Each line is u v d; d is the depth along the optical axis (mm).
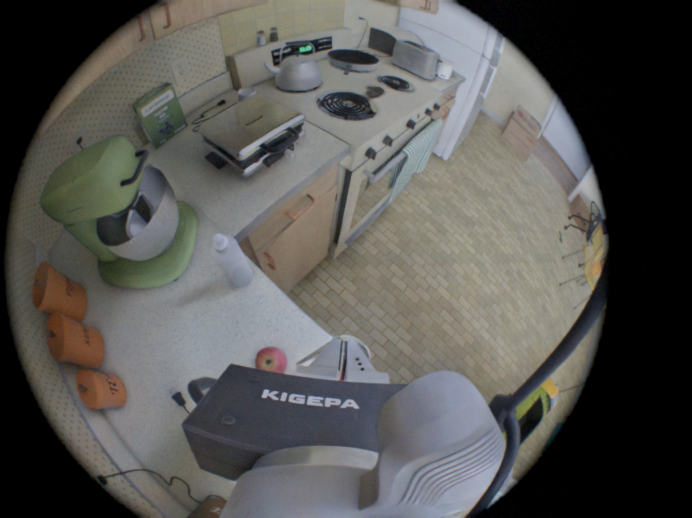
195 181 685
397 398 51
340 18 860
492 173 1928
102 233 439
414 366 1335
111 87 464
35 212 456
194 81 739
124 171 329
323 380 139
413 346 1380
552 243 1649
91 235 443
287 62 758
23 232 418
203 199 659
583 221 1607
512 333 1364
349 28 914
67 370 390
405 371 1327
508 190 1859
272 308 550
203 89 789
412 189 1796
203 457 92
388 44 1030
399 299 1488
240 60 744
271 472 63
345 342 212
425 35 1023
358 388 131
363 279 1537
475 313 1438
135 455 387
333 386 133
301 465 64
